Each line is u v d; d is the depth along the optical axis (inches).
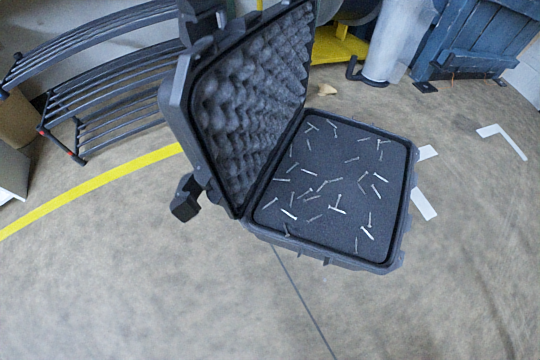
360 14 23.28
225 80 7.91
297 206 18.26
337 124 21.52
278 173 19.31
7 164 21.20
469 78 35.20
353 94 30.14
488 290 20.01
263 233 17.05
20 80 11.76
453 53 22.80
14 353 16.61
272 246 21.96
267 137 16.57
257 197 17.96
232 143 11.51
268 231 16.90
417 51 29.99
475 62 26.03
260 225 17.26
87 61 27.28
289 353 18.51
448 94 32.12
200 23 5.62
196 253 21.70
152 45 30.61
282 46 10.92
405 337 18.74
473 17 18.10
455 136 27.98
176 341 18.72
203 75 6.07
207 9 5.03
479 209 23.63
